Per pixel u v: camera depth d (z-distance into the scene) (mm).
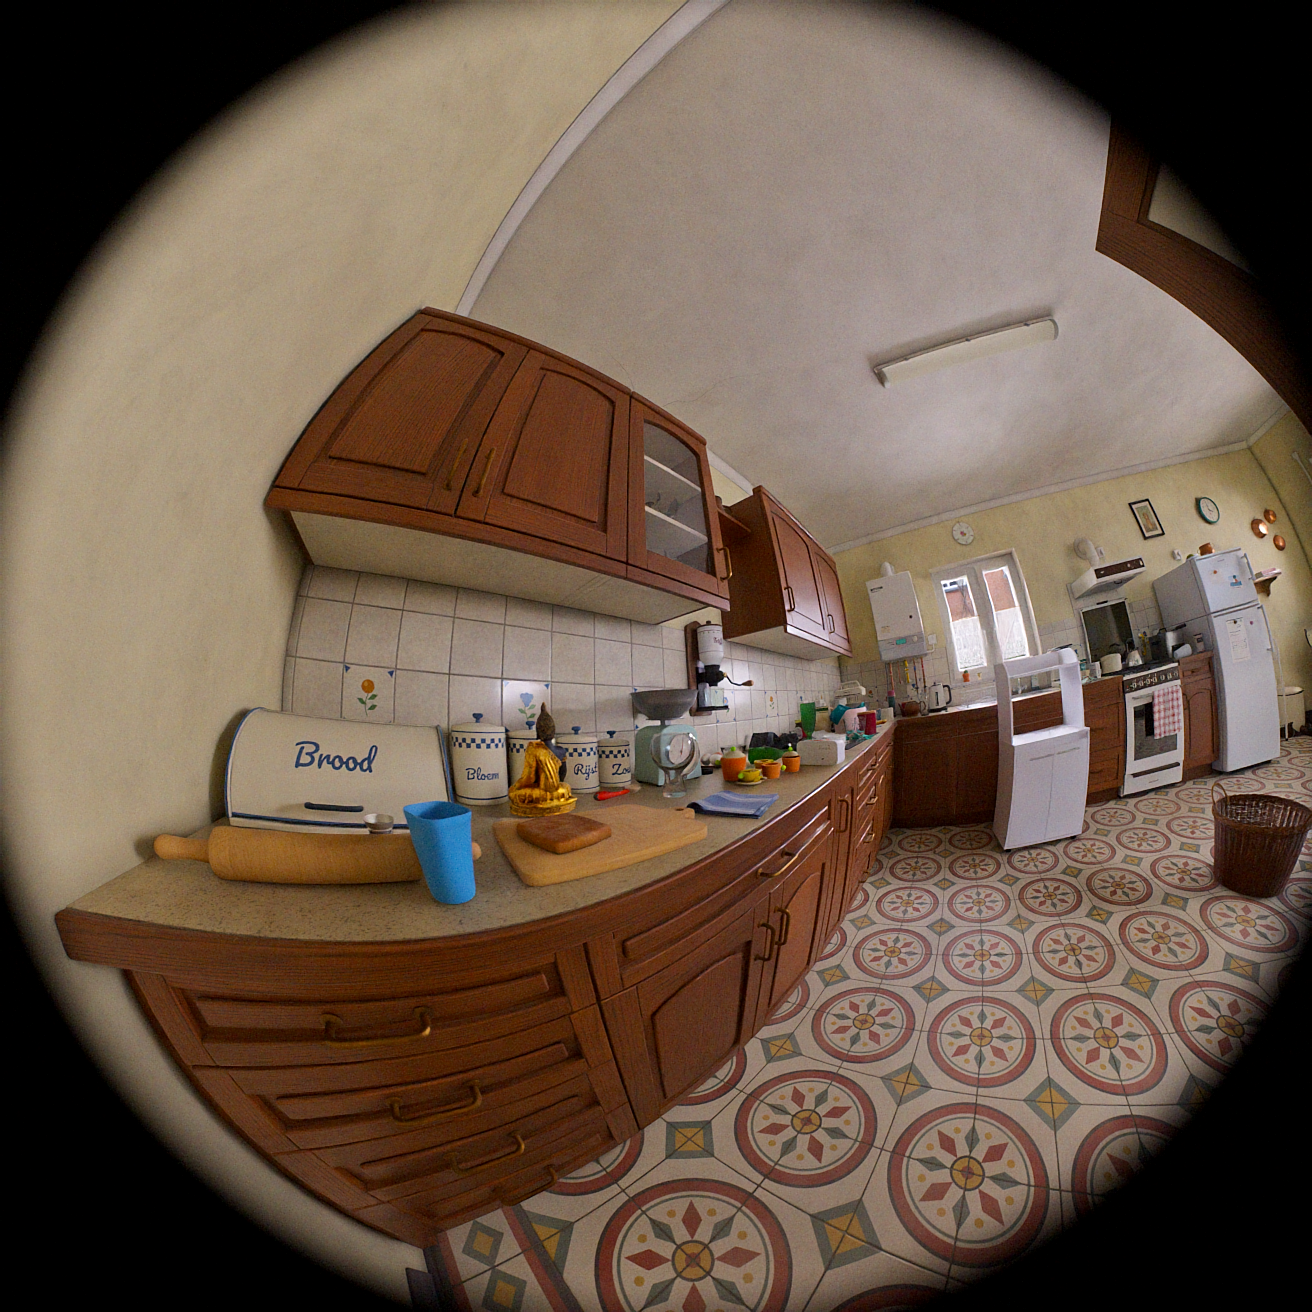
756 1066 308
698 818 534
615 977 244
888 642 2257
